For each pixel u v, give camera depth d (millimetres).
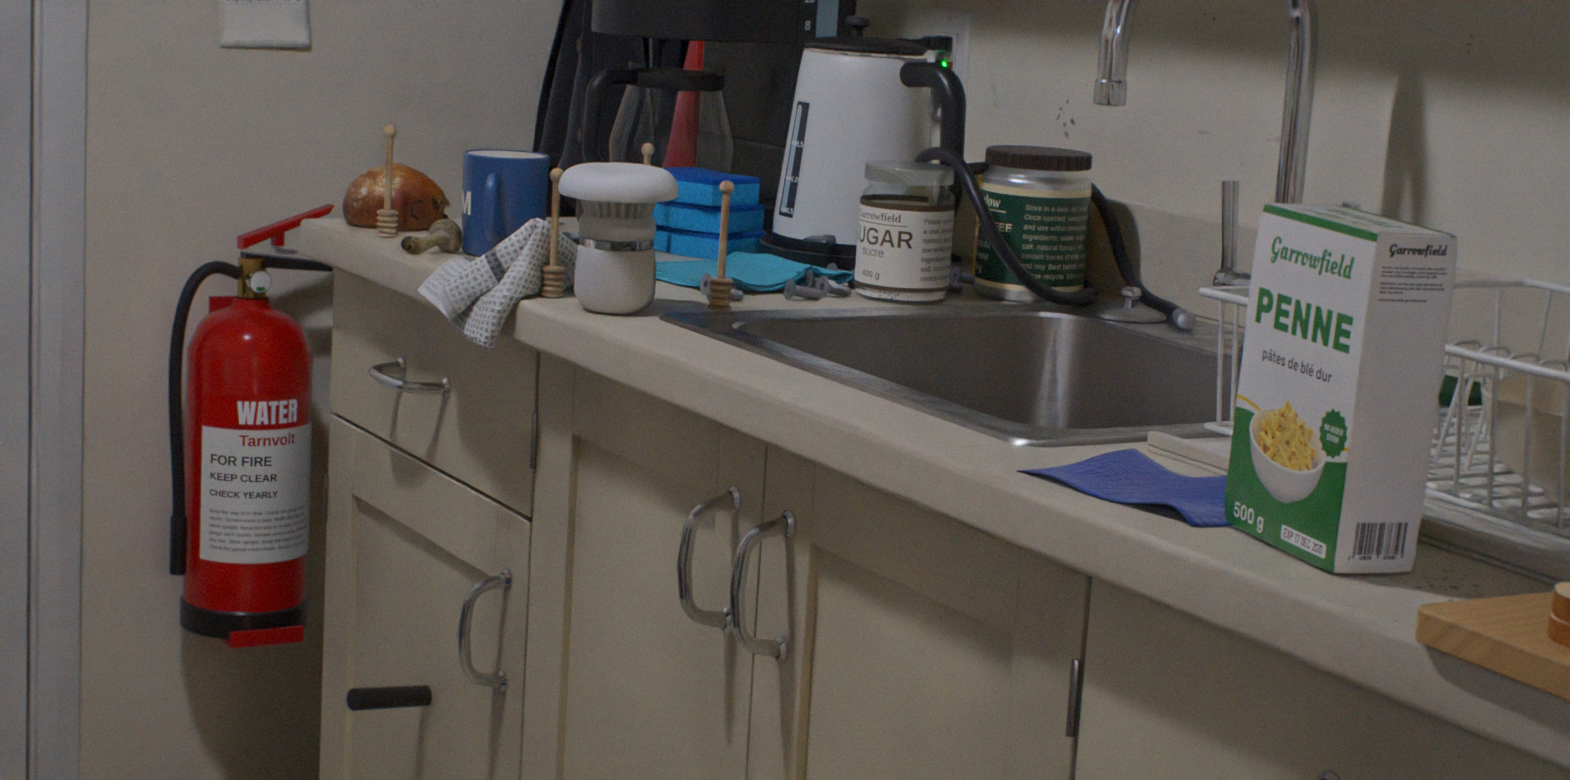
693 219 2575
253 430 3075
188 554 3133
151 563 3222
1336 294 1445
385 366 2559
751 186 2585
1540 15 2052
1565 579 1452
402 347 2576
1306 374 1471
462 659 2374
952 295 2438
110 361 3147
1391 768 1406
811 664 1941
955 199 2465
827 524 1898
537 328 2221
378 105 3250
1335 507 1446
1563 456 1483
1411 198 2183
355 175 3253
